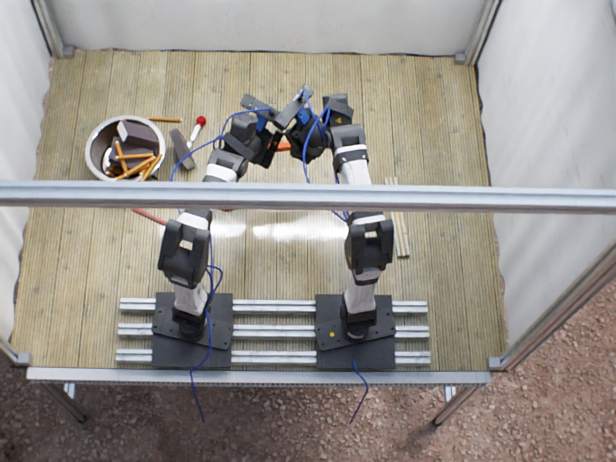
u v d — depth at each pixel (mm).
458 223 2197
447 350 2044
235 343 2030
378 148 2286
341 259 2138
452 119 2338
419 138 2306
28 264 2096
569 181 1659
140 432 2686
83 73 2356
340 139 1701
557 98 1716
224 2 2212
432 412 2755
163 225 2159
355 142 1710
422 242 2168
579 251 1593
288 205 1172
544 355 2856
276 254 2137
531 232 1899
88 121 2287
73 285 2077
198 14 2254
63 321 2035
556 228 1725
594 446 2722
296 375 2005
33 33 2181
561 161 1694
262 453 2672
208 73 2372
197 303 1827
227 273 2109
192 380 1940
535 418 2758
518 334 1975
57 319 2037
